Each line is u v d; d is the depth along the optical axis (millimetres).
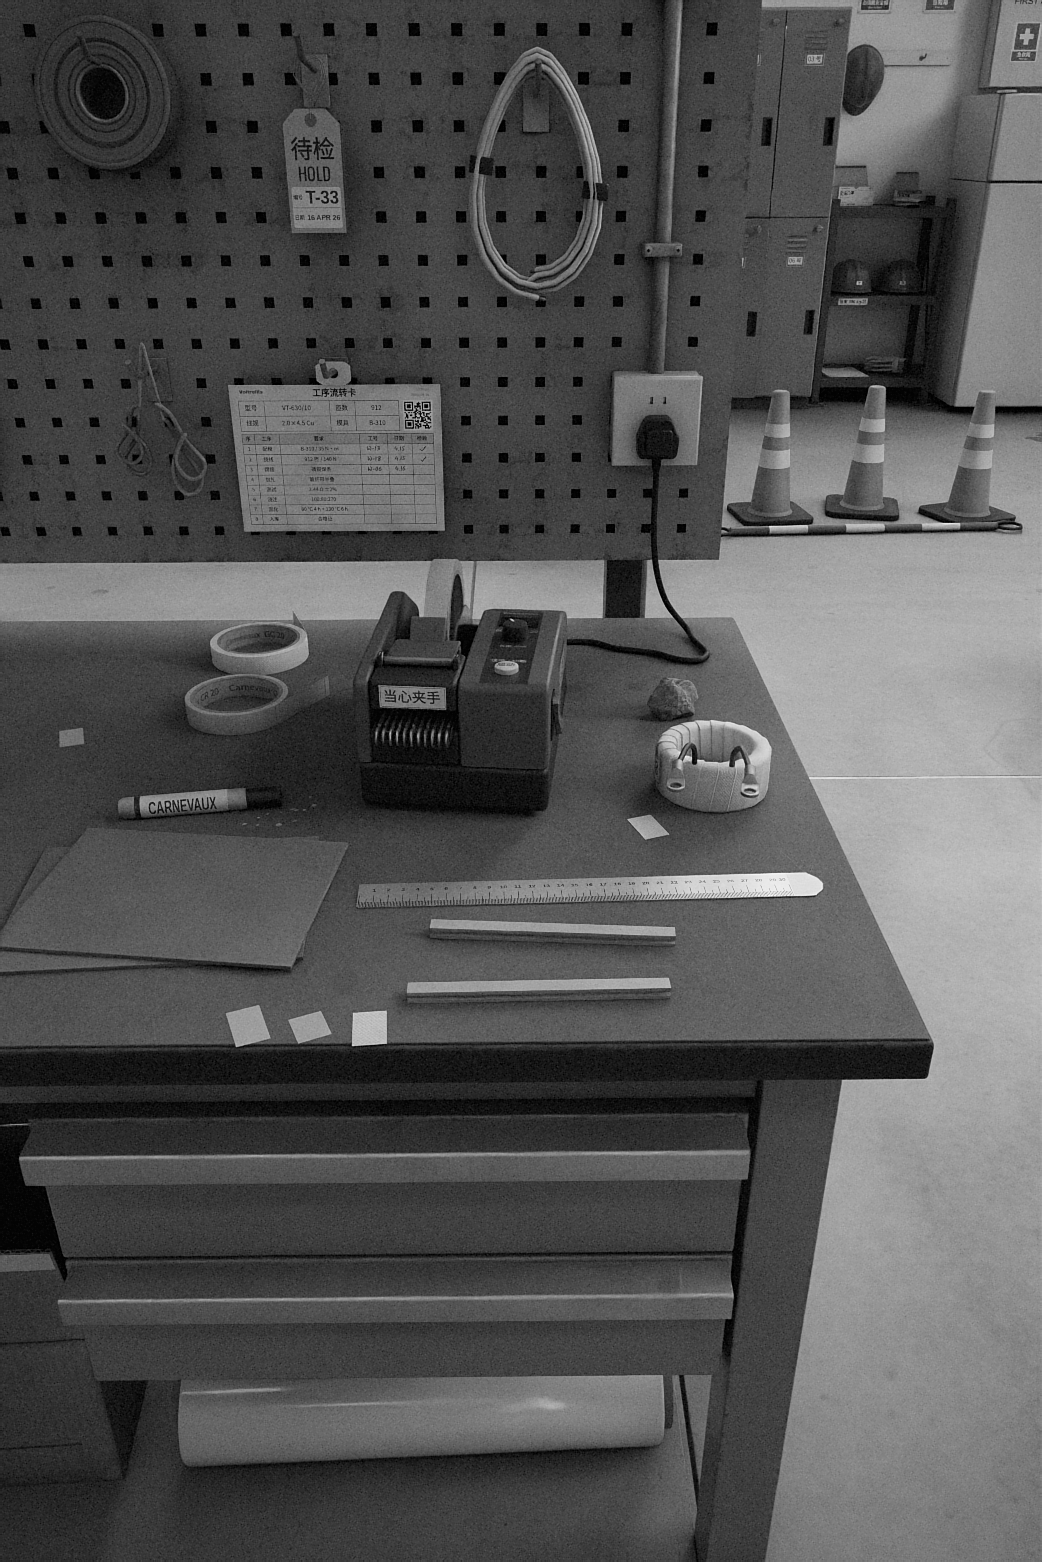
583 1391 1065
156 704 1111
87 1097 760
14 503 1261
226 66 1078
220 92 1087
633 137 1107
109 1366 866
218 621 1302
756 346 6072
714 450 1241
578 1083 758
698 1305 800
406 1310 799
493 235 1144
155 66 1036
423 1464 1105
